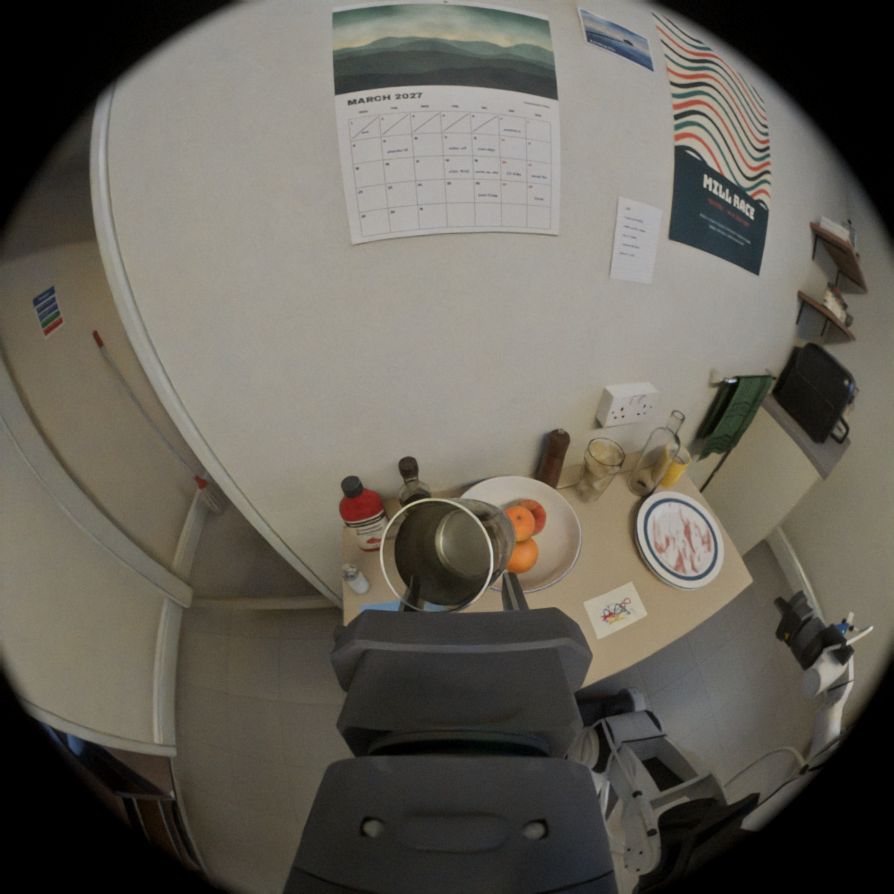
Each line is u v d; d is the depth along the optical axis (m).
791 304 0.444
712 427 0.737
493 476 0.717
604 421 0.601
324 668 0.984
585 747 0.369
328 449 0.568
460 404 0.552
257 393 0.451
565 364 0.527
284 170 0.233
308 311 0.381
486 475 0.709
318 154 0.230
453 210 0.318
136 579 0.837
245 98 0.128
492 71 0.164
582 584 0.521
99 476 0.736
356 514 0.504
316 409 0.500
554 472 0.636
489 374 0.517
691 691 0.714
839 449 0.470
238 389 0.436
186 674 0.831
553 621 0.113
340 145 0.227
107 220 0.144
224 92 0.104
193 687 0.792
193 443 0.467
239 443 0.512
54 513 0.429
